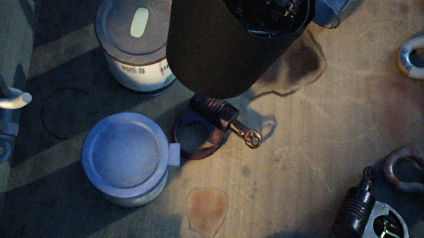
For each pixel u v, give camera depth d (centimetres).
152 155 83.6
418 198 91.6
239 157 92.9
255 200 91.2
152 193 86.4
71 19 98.6
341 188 91.9
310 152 93.3
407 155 92.0
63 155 92.5
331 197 91.5
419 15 99.7
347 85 96.3
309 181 92.1
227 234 89.8
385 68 97.1
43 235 89.3
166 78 91.5
